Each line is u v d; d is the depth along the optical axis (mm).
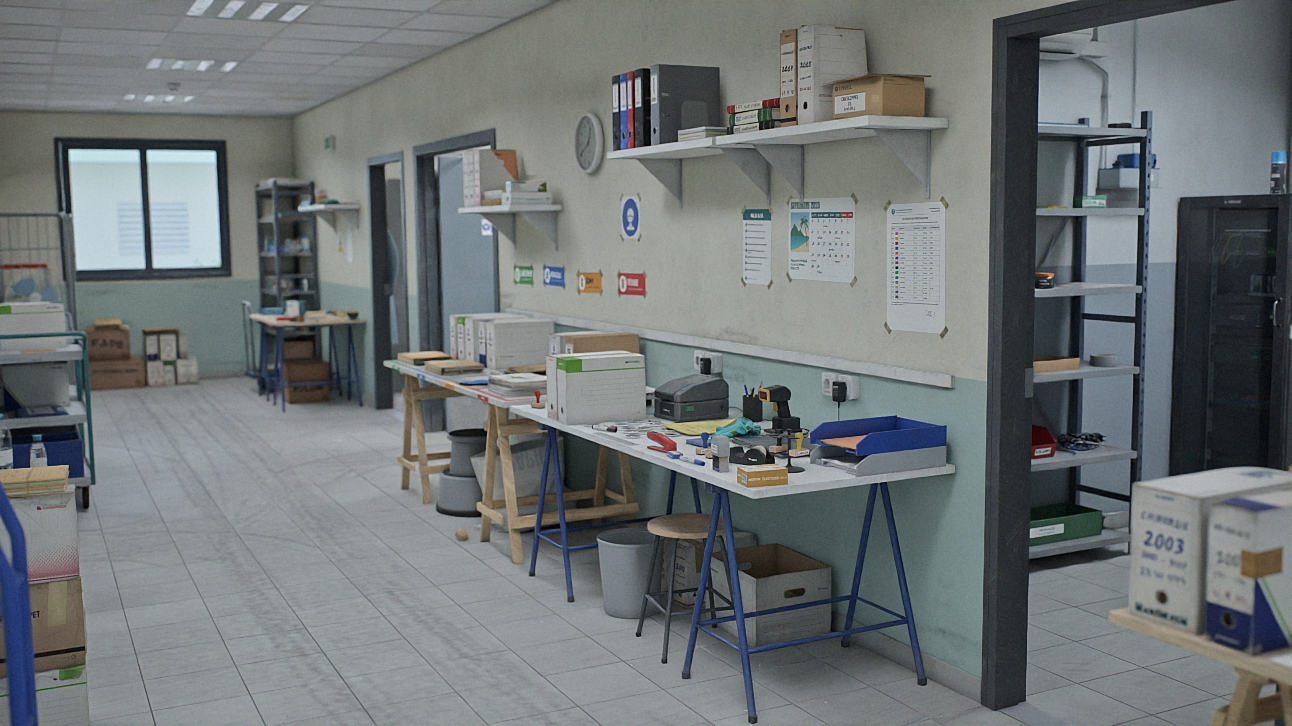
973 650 3909
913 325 4079
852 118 3796
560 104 6593
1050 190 5693
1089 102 5753
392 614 4871
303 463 8075
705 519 4474
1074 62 5689
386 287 10382
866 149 4249
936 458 3890
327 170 11619
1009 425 3743
